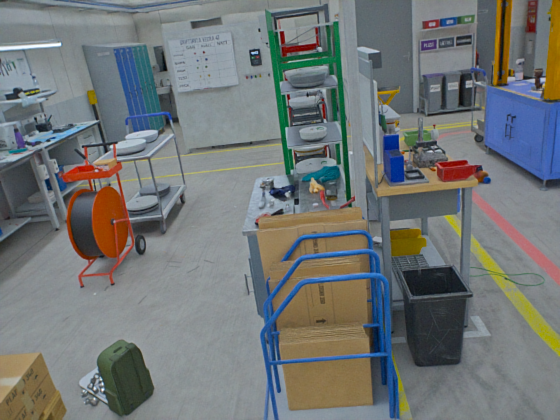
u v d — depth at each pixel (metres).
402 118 7.894
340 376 1.985
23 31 5.827
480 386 2.157
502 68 4.990
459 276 2.252
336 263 2.048
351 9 1.959
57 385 2.550
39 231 4.925
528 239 3.403
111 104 7.698
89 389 2.440
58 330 3.069
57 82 6.511
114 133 7.887
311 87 3.050
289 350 1.943
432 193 2.470
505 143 4.880
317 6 3.508
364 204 2.297
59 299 3.466
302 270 2.046
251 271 2.460
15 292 3.666
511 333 2.471
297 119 4.207
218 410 2.227
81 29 7.411
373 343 2.428
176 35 6.801
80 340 2.927
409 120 7.677
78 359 2.745
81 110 7.125
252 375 2.425
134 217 4.371
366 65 2.168
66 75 6.782
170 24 9.536
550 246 3.268
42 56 6.200
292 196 2.742
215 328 2.861
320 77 3.035
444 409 2.060
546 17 9.089
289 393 2.033
